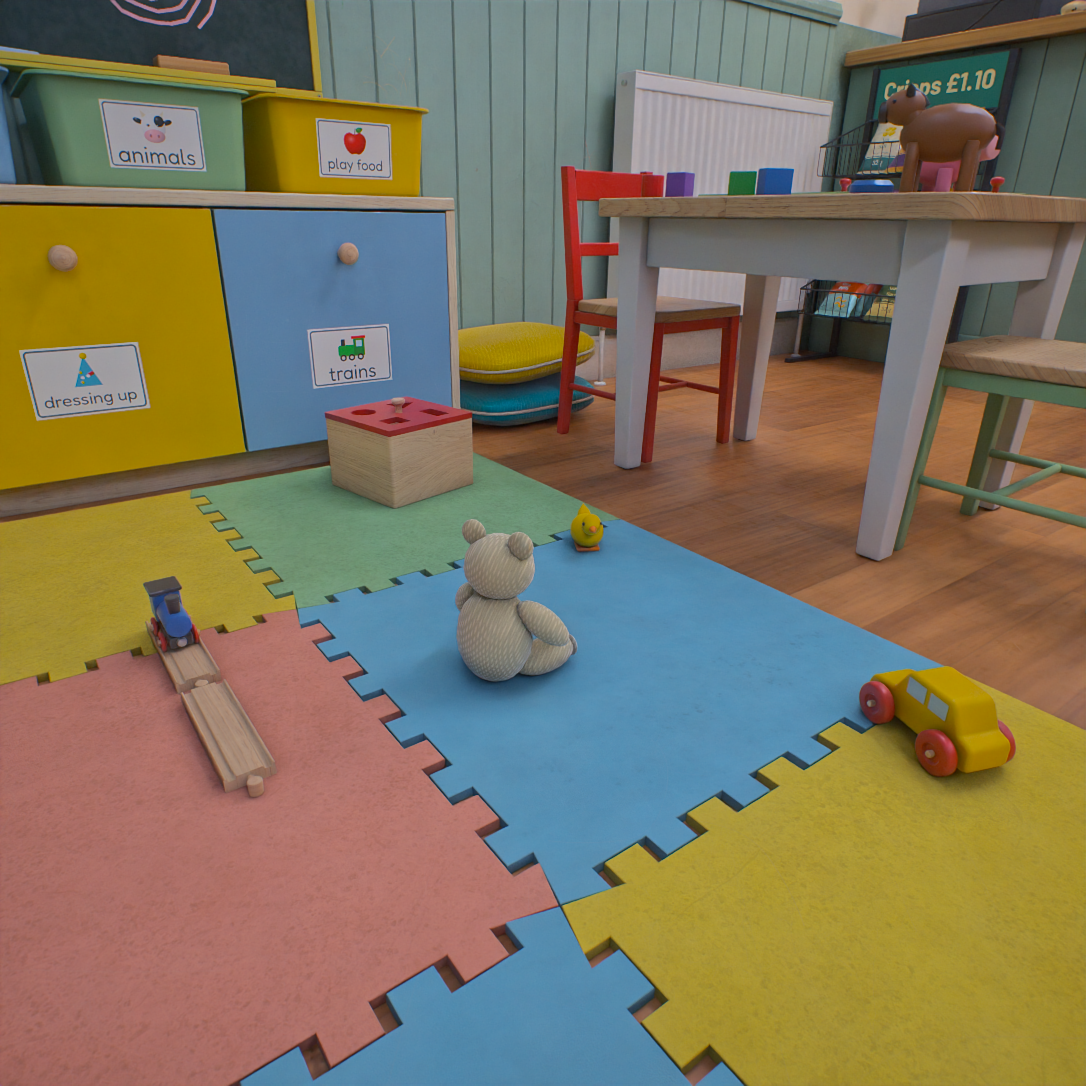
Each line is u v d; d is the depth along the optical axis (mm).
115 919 482
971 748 593
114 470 1167
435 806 578
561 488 1296
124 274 1092
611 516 1149
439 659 770
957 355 942
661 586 931
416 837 549
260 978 446
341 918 485
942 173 958
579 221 1994
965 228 866
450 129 1710
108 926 477
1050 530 1145
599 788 599
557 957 461
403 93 1624
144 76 1289
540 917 487
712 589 925
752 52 2155
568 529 1099
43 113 1026
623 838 550
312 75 1490
